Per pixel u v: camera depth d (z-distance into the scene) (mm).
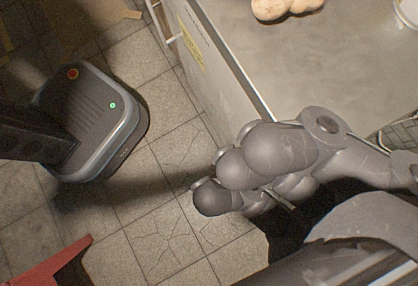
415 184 53
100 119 887
